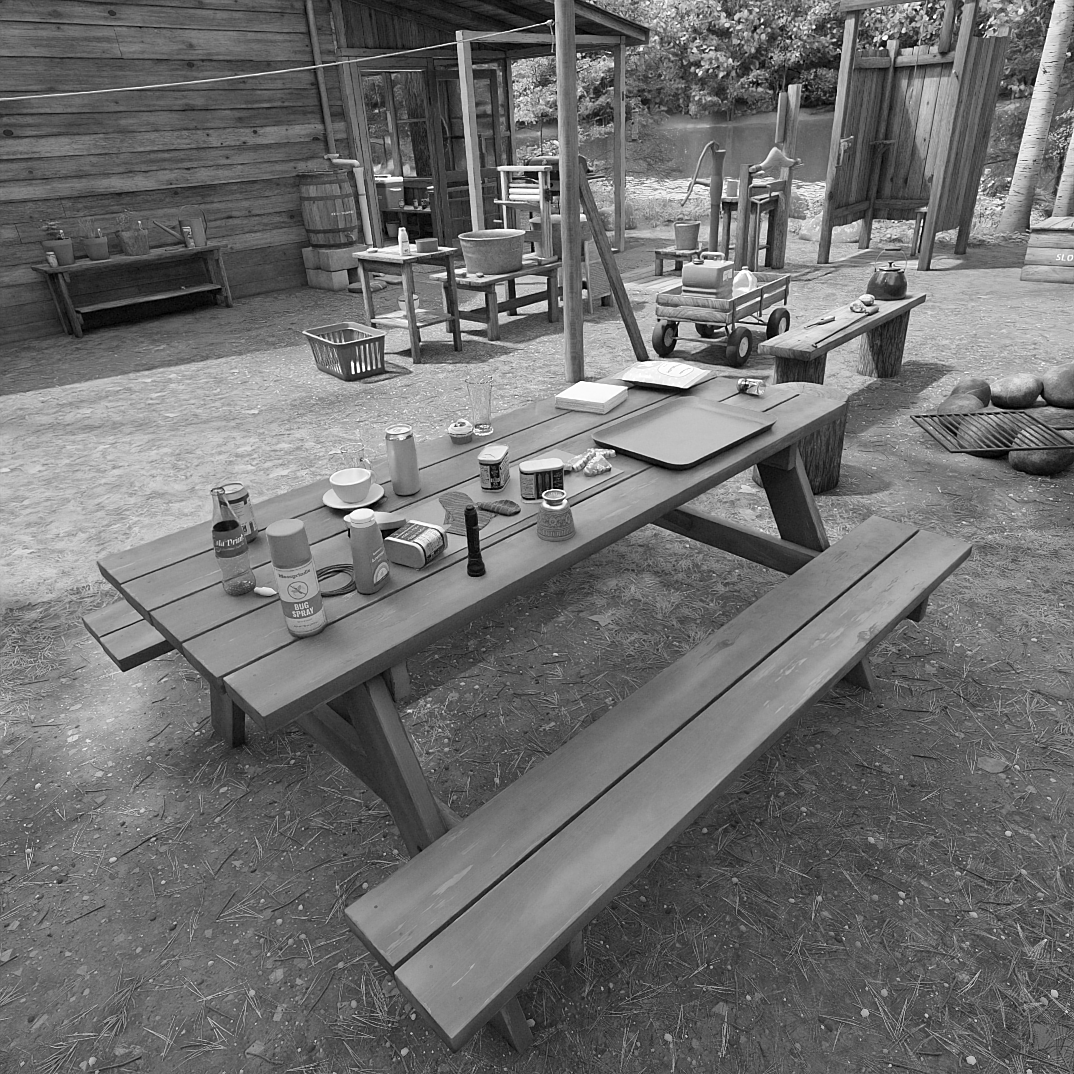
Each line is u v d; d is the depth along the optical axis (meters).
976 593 2.724
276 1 7.664
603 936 1.664
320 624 1.380
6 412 5.106
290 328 6.863
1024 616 2.593
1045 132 8.375
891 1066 1.424
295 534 1.290
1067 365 4.191
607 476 1.905
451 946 1.196
